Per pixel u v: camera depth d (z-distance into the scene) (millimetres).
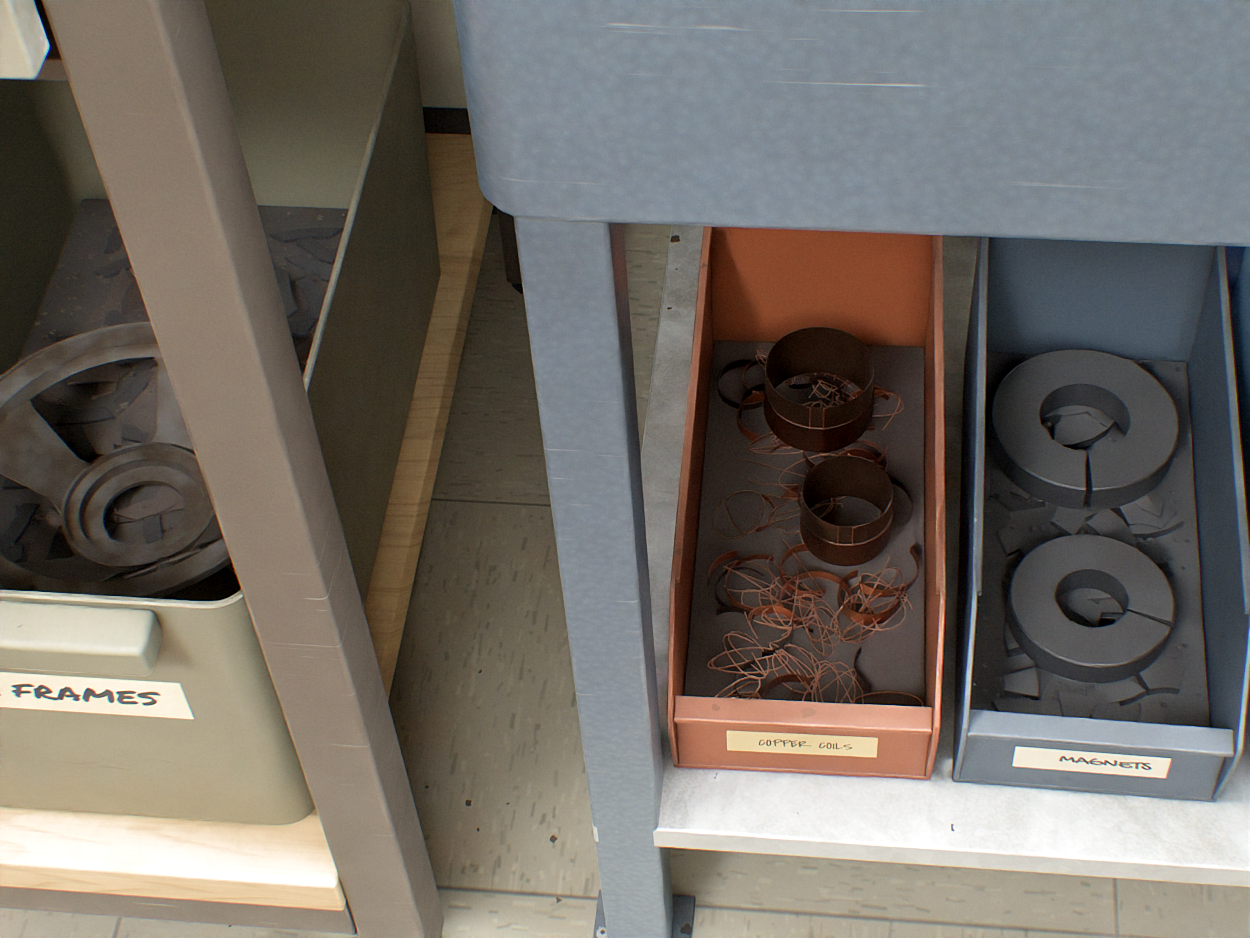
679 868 1272
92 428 1273
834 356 1248
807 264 1239
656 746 1062
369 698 1011
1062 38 647
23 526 1226
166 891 1155
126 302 1347
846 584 1165
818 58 663
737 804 1105
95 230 1394
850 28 652
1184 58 648
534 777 1318
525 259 767
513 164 714
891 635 1149
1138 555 1144
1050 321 1257
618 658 972
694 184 712
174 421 1235
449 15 1509
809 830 1093
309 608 925
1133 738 1040
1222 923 1232
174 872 1140
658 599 1193
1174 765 1068
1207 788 1082
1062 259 1215
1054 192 698
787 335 1228
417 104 1292
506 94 689
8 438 1203
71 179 1397
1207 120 667
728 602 1169
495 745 1334
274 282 809
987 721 1050
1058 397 1229
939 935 1235
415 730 1344
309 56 1304
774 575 1179
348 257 1128
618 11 656
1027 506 1201
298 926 1185
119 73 685
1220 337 1157
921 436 1240
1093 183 693
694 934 1243
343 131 1349
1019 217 708
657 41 664
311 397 1066
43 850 1152
